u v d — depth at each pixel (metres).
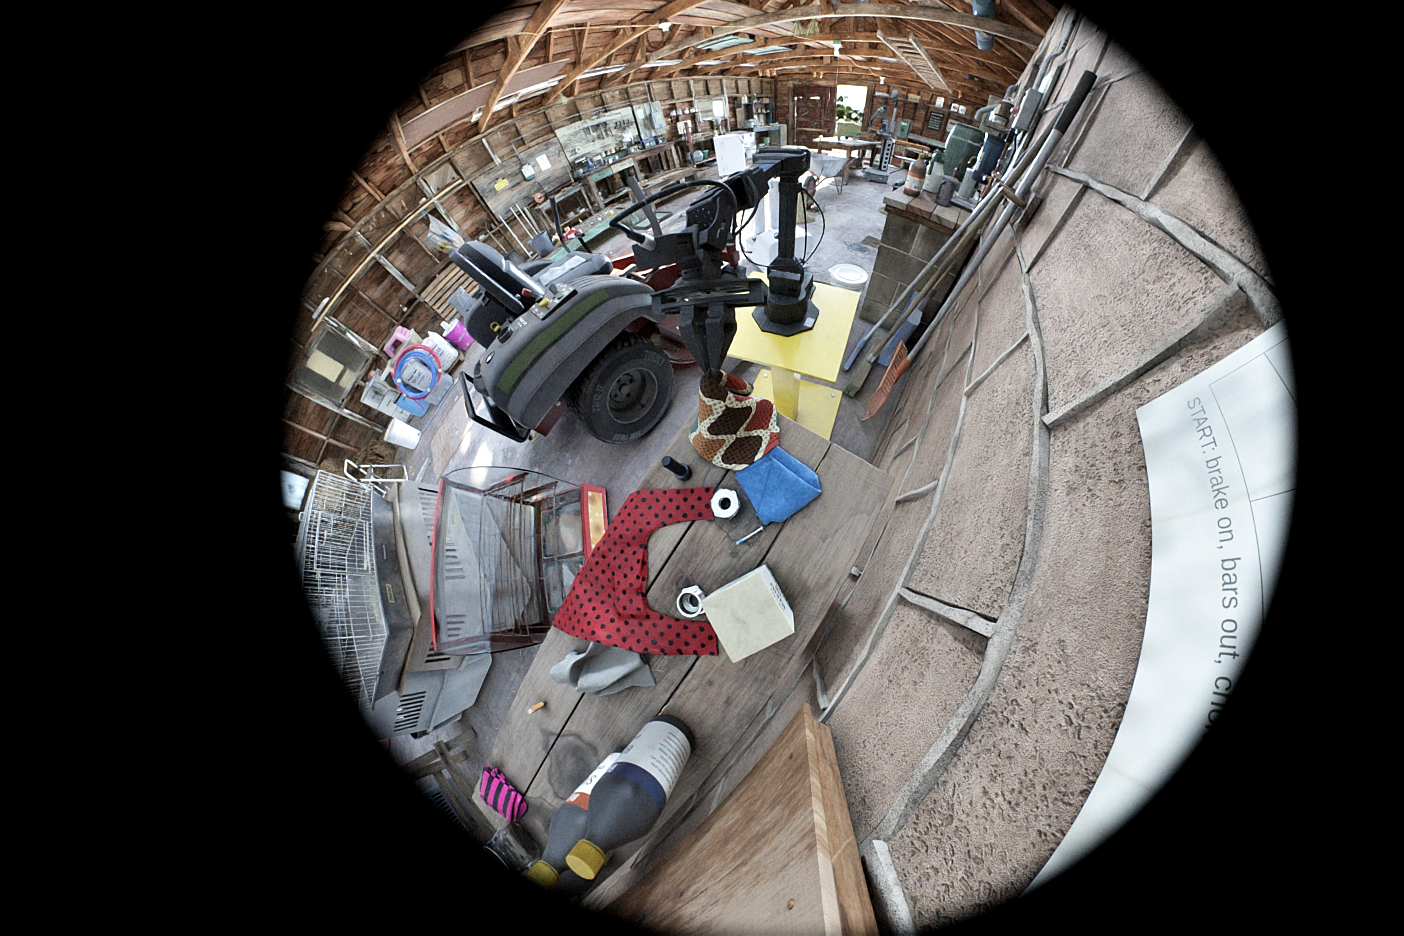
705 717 0.246
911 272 1.219
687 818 0.209
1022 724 0.062
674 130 3.342
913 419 0.815
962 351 0.577
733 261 1.462
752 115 4.178
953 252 0.663
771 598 0.251
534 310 0.607
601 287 0.714
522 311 0.672
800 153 0.304
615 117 2.240
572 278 0.818
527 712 0.179
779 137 5.095
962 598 0.188
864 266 2.056
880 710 0.171
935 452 0.473
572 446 1.317
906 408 1.049
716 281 0.230
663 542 0.360
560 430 1.364
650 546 0.356
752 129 4.297
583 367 0.778
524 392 0.598
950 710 0.111
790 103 4.283
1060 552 0.114
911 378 1.326
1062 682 0.061
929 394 0.752
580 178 2.493
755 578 0.261
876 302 1.537
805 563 0.351
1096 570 0.080
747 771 0.249
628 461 1.283
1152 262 0.068
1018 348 0.289
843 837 0.061
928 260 1.099
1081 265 0.165
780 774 0.136
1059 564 0.110
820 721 0.227
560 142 1.891
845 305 0.748
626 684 0.246
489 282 0.465
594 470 1.256
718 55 1.605
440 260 1.446
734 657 0.222
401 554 0.348
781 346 0.670
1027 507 0.169
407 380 1.156
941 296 1.226
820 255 2.123
